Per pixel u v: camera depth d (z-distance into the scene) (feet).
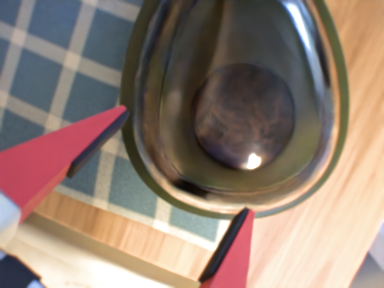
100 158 0.768
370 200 0.760
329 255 0.783
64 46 0.740
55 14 0.731
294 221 0.775
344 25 0.710
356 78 0.724
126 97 0.691
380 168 0.749
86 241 0.929
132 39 0.675
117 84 0.746
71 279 0.893
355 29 0.710
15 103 0.761
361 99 0.730
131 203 0.778
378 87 0.725
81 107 0.757
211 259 0.479
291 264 0.790
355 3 0.702
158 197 0.773
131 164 0.712
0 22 0.738
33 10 0.731
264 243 0.785
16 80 0.755
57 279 0.896
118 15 0.725
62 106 0.758
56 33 0.736
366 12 0.703
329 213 0.769
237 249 0.476
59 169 0.430
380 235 1.158
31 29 0.737
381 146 0.742
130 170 0.768
